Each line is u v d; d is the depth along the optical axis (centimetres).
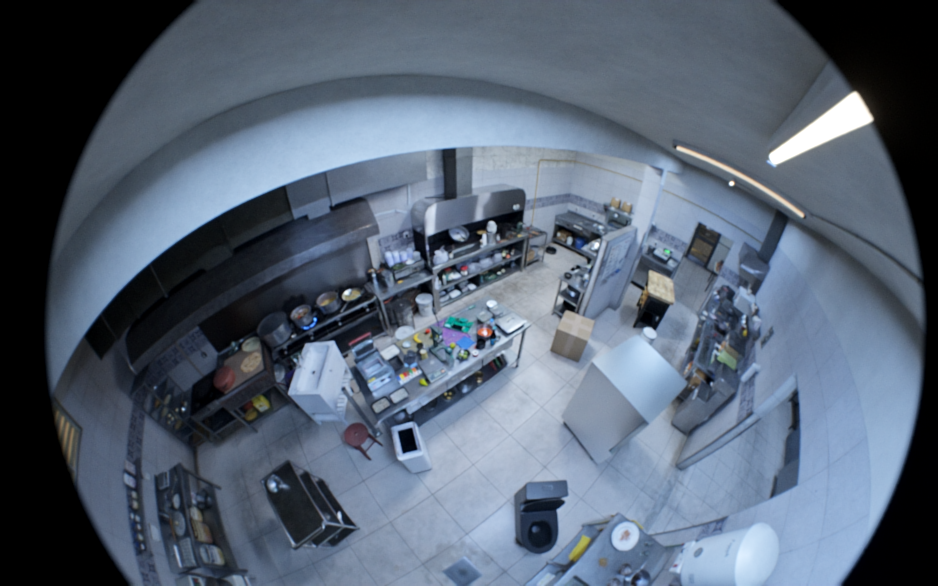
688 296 551.8
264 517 175.9
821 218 46.4
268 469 225.4
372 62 37.1
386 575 165.0
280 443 257.0
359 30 18.5
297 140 49.6
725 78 14.7
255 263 198.2
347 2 9.1
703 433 236.4
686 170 363.4
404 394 236.5
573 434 299.9
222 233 163.0
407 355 270.7
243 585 79.5
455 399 311.8
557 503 179.4
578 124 122.6
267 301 280.5
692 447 240.7
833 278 66.8
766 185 81.9
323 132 53.8
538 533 194.4
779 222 205.4
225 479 190.7
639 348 237.7
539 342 417.2
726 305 356.9
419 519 219.0
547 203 589.9
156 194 20.9
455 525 217.2
